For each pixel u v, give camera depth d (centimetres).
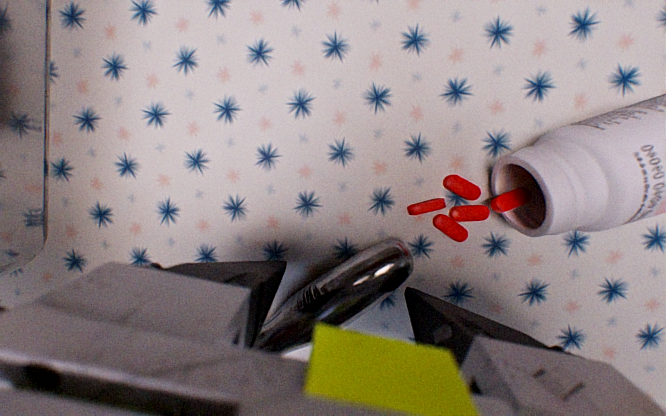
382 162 13.7
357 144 13.7
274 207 14.3
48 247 15.3
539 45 12.7
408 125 13.5
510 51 12.8
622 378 6.9
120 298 6.0
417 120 13.4
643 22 12.4
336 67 13.4
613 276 13.6
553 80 12.8
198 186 14.4
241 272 9.5
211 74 13.8
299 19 13.2
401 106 13.4
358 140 13.7
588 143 9.3
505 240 13.8
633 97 12.7
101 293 6.0
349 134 13.7
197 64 13.7
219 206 14.5
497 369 6.3
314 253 14.4
